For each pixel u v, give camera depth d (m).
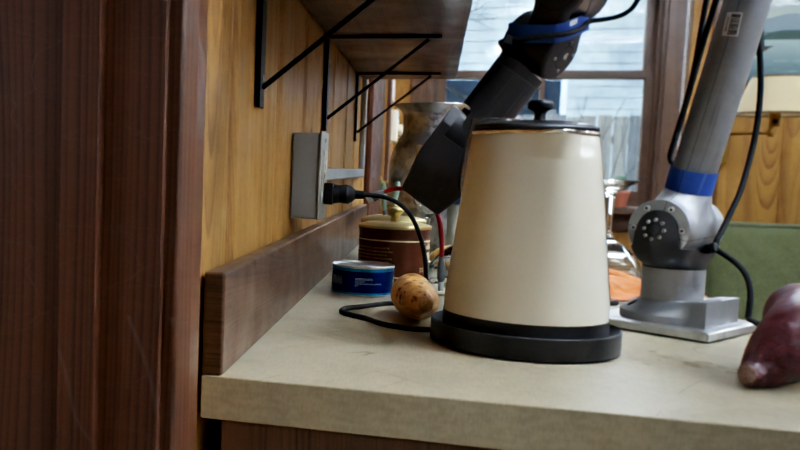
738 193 0.992
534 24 1.085
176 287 0.618
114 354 0.626
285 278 1.005
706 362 0.828
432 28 1.305
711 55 0.955
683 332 0.938
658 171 3.416
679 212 0.954
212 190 0.744
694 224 0.956
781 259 3.075
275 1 0.977
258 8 0.880
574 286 0.811
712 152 0.962
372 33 1.370
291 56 1.096
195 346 0.658
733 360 0.841
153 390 0.620
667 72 3.383
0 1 0.629
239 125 0.831
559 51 1.085
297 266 1.090
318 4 1.139
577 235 0.812
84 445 0.624
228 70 0.778
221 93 0.757
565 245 0.809
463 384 0.716
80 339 0.619
